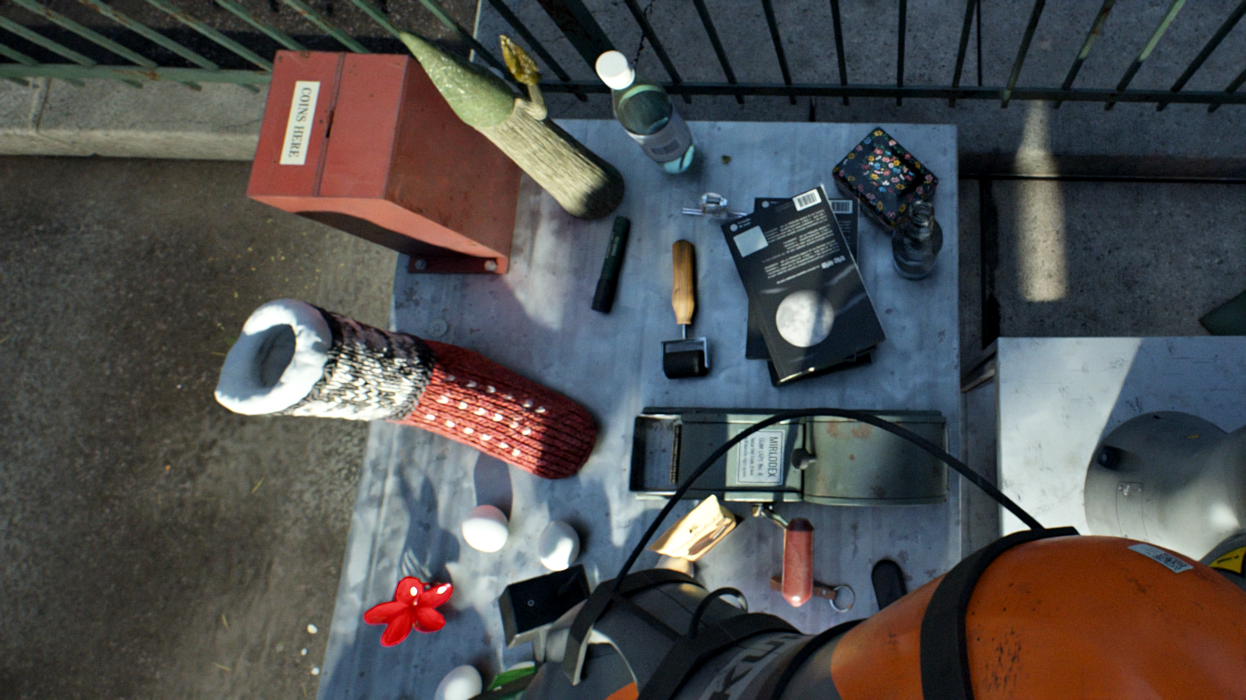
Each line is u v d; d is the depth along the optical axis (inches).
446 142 28.90
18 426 61.38
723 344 33.14
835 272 29.61
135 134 62.03
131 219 65.43
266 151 25.69
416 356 28.40
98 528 59.75
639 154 35.10
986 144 63.10
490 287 33.52
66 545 59.43
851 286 29.49
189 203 65.86
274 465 61.02
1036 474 34.39
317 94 26.20
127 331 63.26
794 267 29.61
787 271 29.56
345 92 26.24
